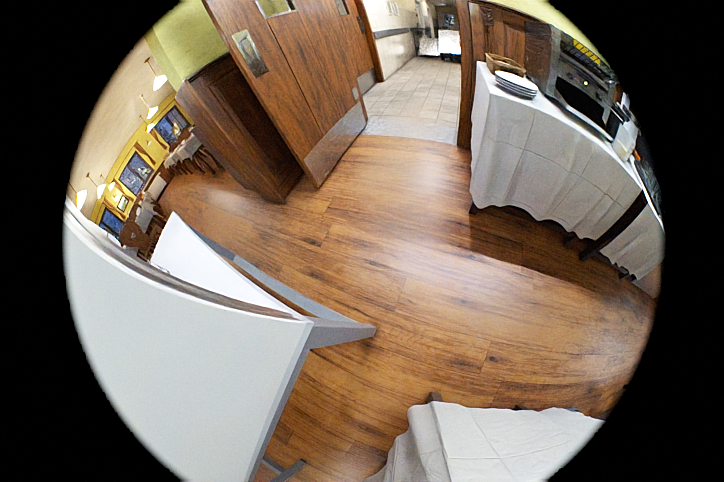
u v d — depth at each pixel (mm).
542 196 539
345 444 580
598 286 507
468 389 609
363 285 979
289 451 564
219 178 2112
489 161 561
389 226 1098
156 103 1938
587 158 262
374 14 1299
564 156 342
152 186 3317
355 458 520
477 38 448
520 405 443
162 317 63
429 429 275
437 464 135
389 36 1874
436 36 4946
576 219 477
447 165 1207
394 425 605
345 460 517
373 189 1252
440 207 1074
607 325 342
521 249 830
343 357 830
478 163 629
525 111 334
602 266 533
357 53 1601
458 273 883
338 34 798
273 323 172
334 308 958
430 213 1072
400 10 1713
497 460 91
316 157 1218
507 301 745
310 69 820
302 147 1072
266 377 170
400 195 1179
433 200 1106
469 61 628
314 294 1019
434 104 1650
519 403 461
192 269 352
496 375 596
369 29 1421
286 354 203
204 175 2474
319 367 826
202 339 94
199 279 328
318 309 746
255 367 152
